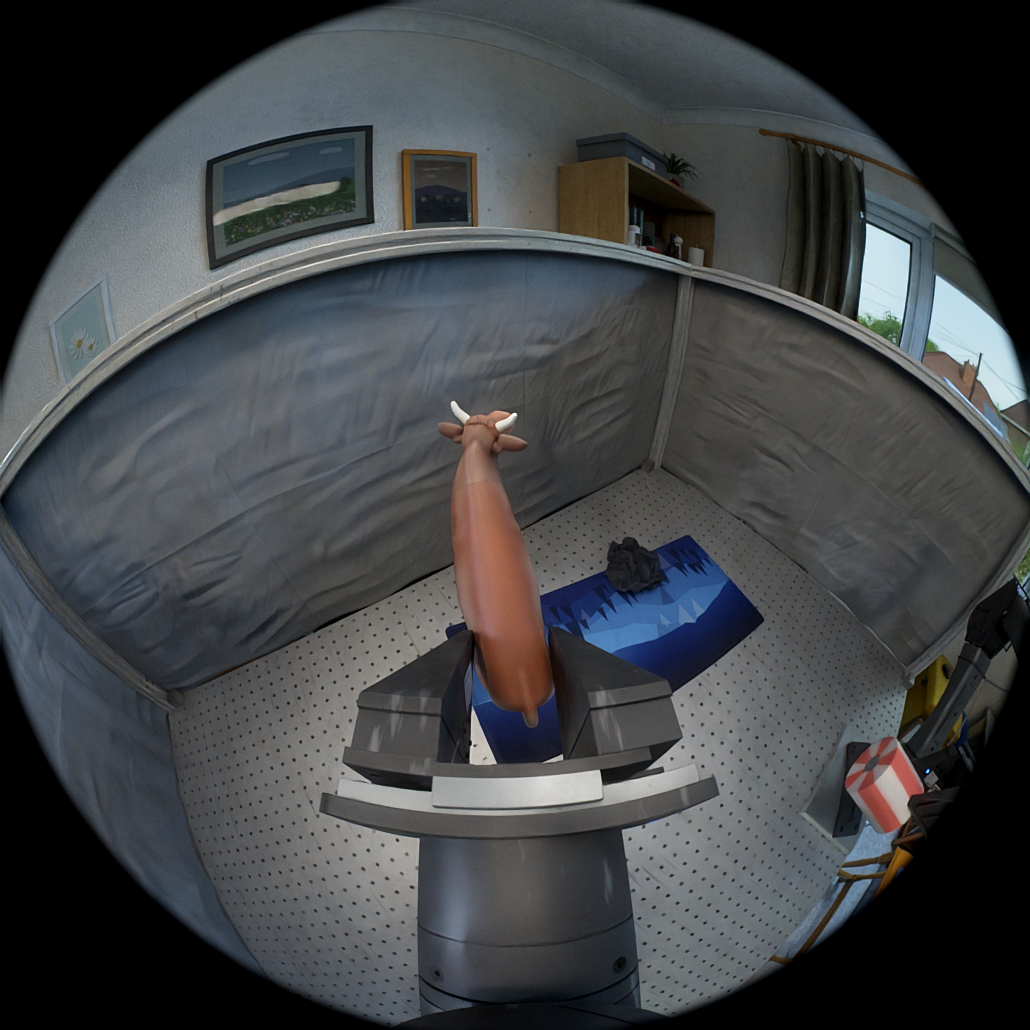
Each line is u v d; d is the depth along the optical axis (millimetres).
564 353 530
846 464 434
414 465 486
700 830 262
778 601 543
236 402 279
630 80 406
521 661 153
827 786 224
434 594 600
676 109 546
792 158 358
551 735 408
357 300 306
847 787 113
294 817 266
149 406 196
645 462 869
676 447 835
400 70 241
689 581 603
